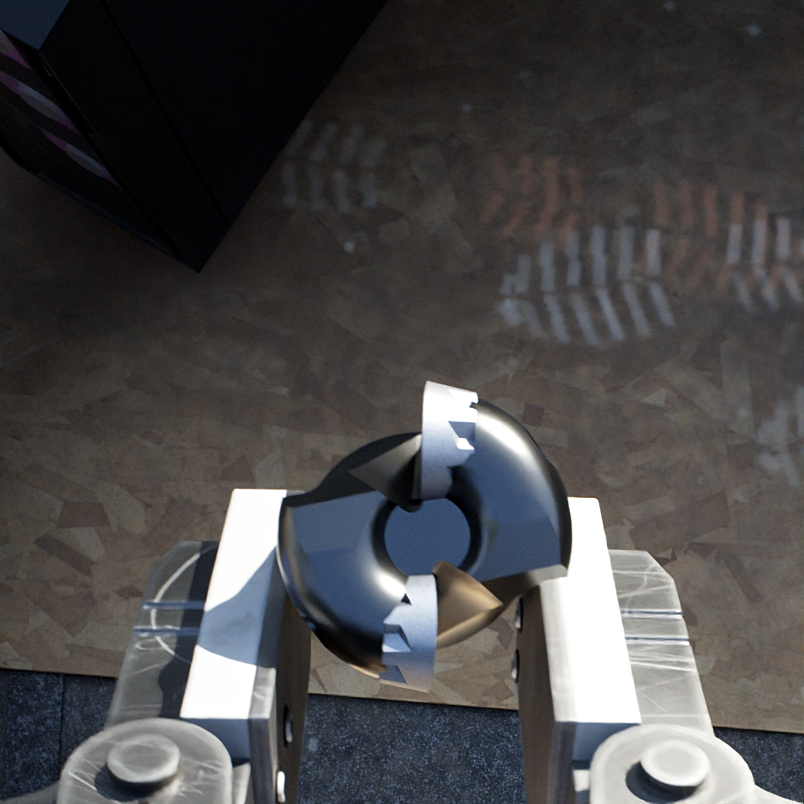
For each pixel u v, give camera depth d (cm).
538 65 113.4
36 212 108.7
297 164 111.3
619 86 114.4
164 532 112.0
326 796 116.1
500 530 10.2
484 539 10.3
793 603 119.2
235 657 10.2
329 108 111.4
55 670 111.6
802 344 117.8
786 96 116.3
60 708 112.5
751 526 118.3
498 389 114.8
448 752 117.2
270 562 11.3
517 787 118.1
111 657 112.1
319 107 111.3
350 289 112.6
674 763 9.5
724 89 115.6
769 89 116.1
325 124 111.4
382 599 10.1
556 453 115.8
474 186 113.4
